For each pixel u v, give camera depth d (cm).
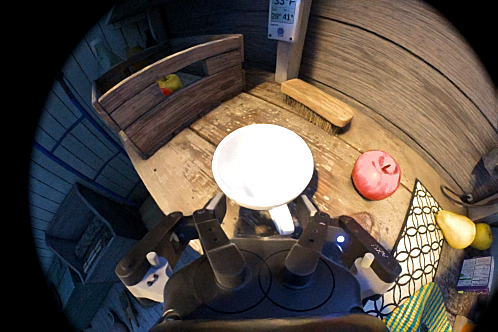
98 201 54.7
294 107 26.6
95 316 45.7
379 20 12.8
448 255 15.3
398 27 11.6
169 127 20.5
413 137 26.7
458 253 15.3
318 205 18.6
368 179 15.3
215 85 22.5
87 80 24.7
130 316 54.8
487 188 14.7
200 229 6.6
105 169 58.6
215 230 6.7
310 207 11.3
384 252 6.0
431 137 22.8
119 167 68.0
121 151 52.2
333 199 19.1
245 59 40.5
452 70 10.0
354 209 18.6
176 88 23.4
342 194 19.5
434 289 12.2
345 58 24.2
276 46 30.8
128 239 62.7
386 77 21.6
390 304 12.4
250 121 24.8
